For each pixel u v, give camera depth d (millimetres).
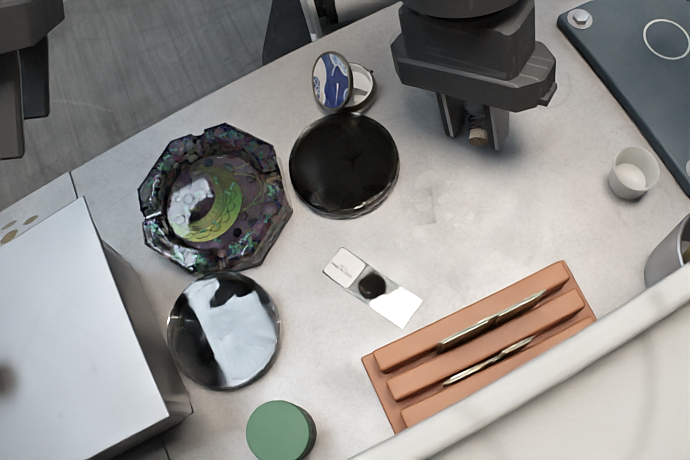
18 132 294
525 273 447
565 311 405
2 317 378
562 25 508
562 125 485
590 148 475
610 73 481
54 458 341
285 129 512
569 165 472
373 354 412
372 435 420
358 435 421
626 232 448
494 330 407
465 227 465
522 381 97
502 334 405
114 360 359
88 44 1692
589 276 440
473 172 479
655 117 463
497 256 454
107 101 1606
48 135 1595
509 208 466
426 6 348
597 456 102
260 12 1645
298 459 399
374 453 96
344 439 422
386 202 479
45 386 358
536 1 530
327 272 463
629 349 108
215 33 1638
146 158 520
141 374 354
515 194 469
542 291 381
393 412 419
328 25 956
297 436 394
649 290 100
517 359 398
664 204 452
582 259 445
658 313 98
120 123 1574
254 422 400
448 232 465
